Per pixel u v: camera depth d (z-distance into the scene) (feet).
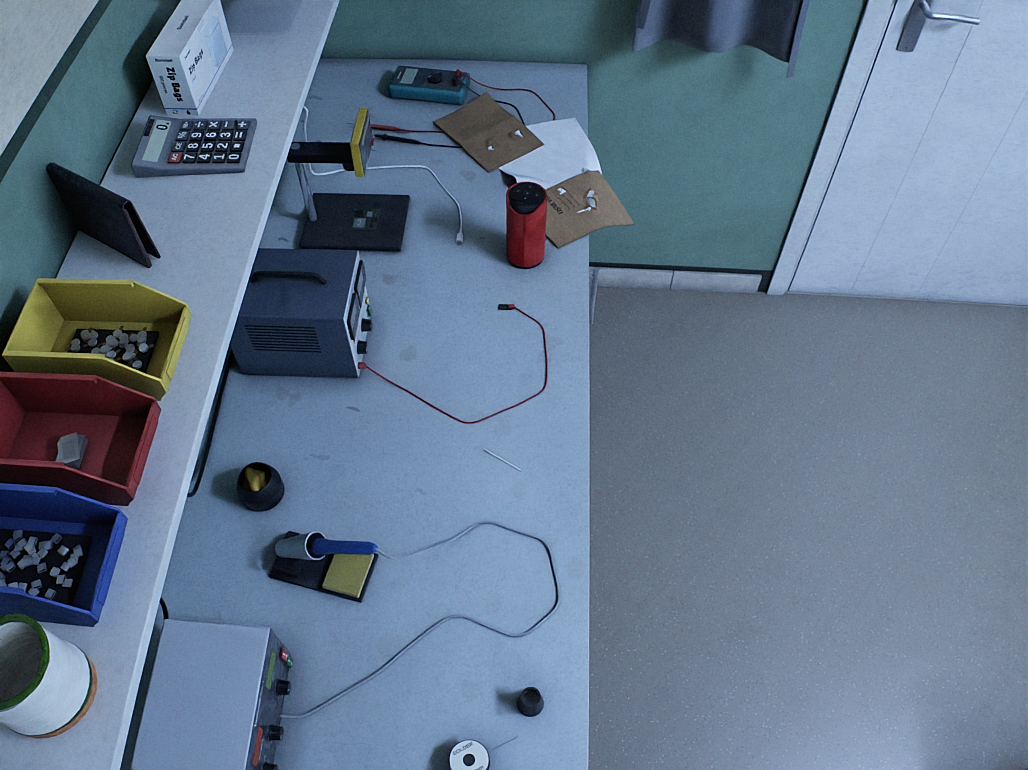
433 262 5.329
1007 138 6.844
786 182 7.445
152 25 3.890
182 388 2.924
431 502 4.401
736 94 6.697
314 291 4.465
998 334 8.432
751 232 7.990
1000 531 7.179
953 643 6.614
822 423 7.799
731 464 7.547
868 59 6.286
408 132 6.036
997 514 7.274
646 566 7.000
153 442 2.800
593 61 6.514
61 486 2.569
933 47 6.184
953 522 7.231
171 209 3.422
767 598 6.845
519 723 3.780
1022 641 6.612
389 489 4.439
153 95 3.859
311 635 3.993
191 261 3.259
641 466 7.528
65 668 2.162
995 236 7.821
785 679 6.468
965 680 6.439
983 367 8.190
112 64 3.543
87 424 2.820
